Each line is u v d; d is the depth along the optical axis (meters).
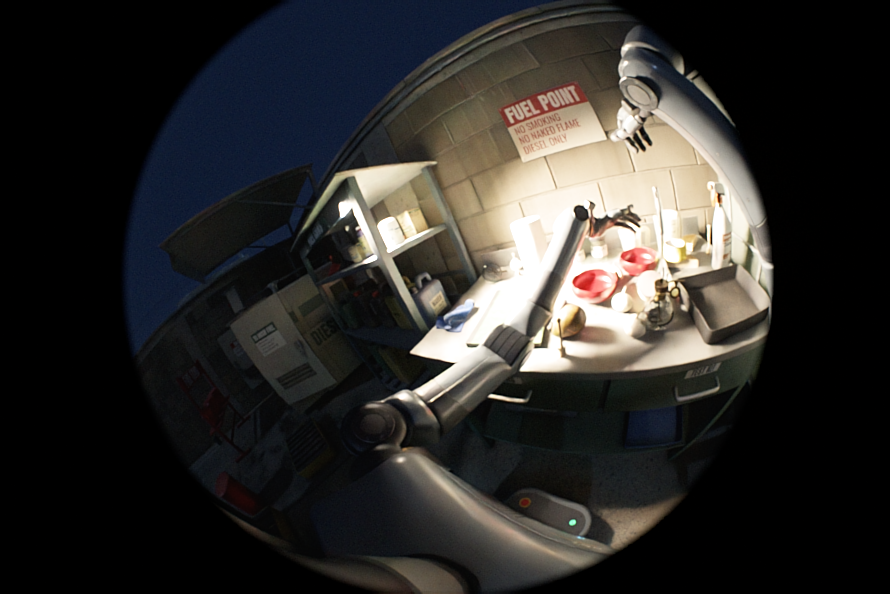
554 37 0.324
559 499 0.338
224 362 1.686
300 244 1.231
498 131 0.771
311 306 1.778
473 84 0.678
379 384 1.880
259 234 2.363
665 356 0.210
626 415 0.520
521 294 0.679
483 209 1.033
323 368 1.530
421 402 0.241
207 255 1.329
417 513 0.073
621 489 0.270
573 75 0.427
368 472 0.129
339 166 1.443
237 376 1.818
